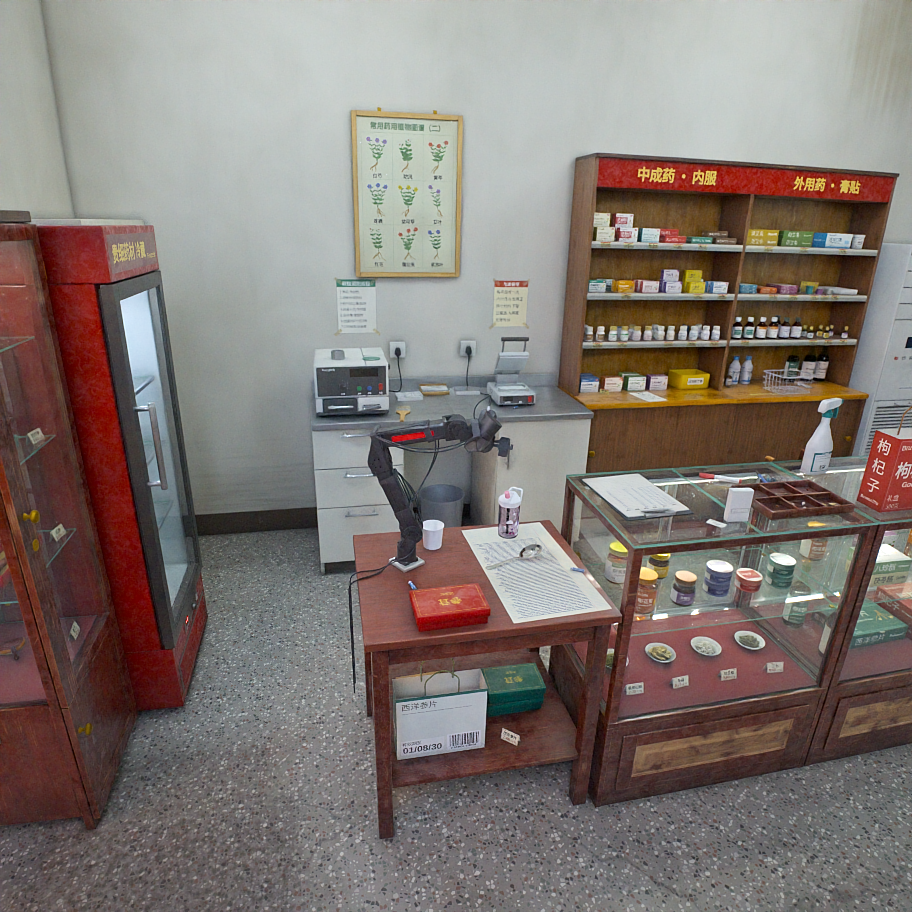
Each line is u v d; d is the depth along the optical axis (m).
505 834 1.867
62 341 1.771
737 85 3.324
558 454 3.254
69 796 1.778
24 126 2.425
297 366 3.387
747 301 3.787
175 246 3.052
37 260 1.630
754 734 1.989
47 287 1.685
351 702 2.383
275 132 2.964
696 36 3.191
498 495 3.268
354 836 1.849
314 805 1.947
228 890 1.680
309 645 2.701
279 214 3.098
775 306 3.839
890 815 1.927
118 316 1.787
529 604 1.730
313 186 3.084
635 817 1.927
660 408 3.462
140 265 2.036
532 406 3.275
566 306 3.537
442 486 3.592
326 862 1.768
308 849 1.805
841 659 1.950
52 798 1.769
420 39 2.946
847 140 3.562
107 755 1.938
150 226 2.175
